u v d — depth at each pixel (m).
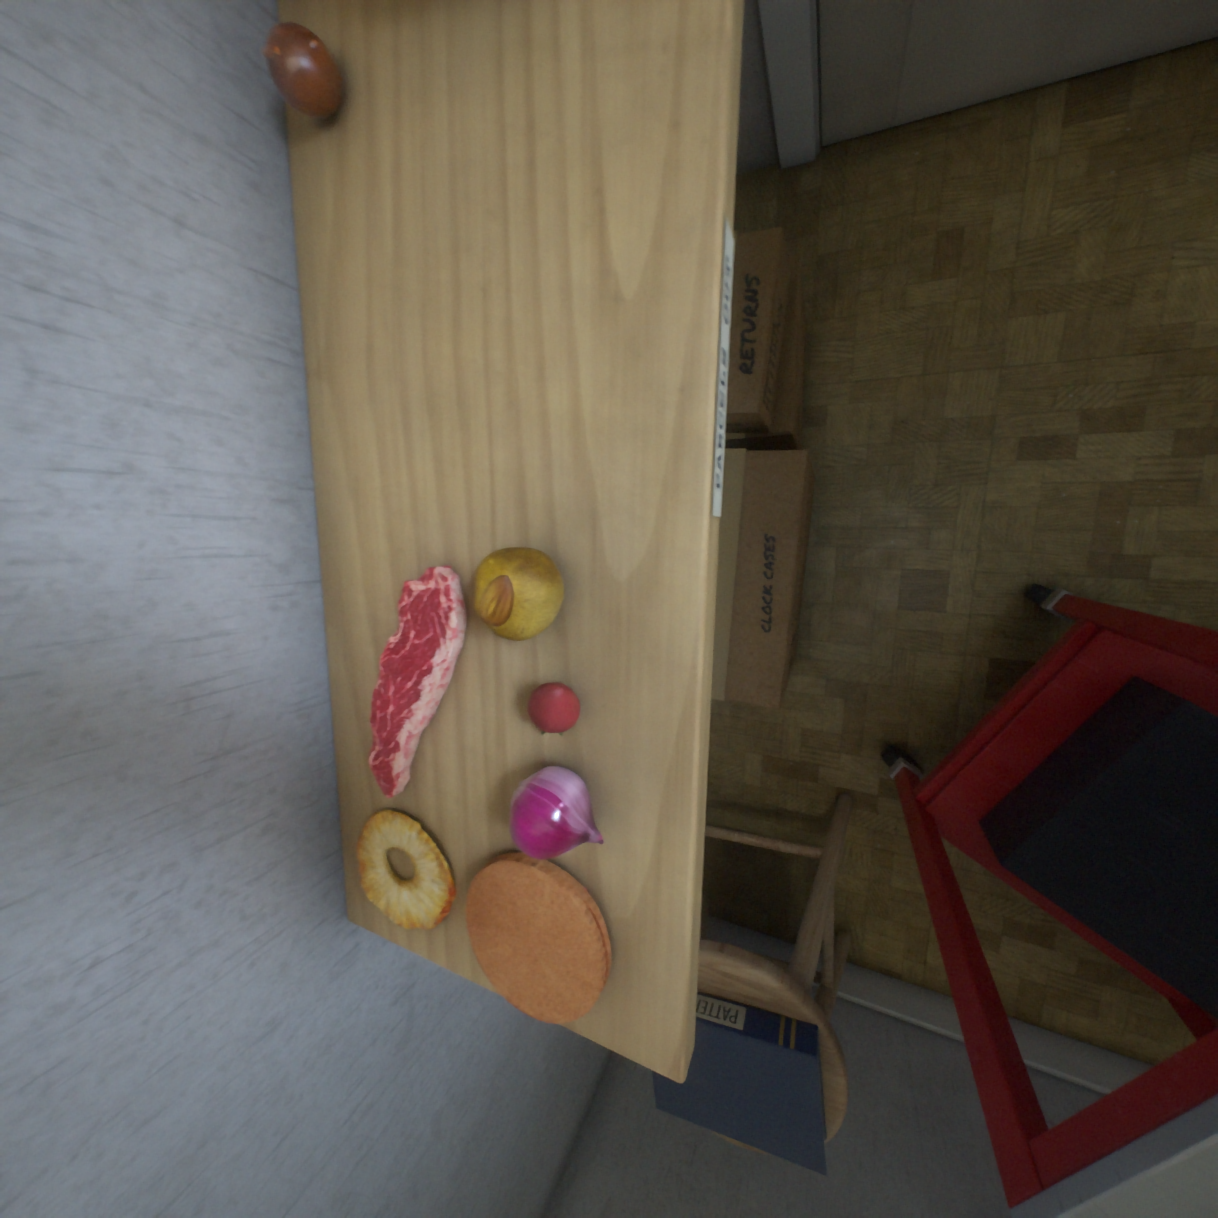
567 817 0.200
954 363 0.807
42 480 0.184
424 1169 0.412
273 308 0.254
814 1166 0.569
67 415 0.189
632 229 0.186
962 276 0.788
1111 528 0.755
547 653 0.227
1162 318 0.702
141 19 0.200
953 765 0.707
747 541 0.690
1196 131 0.665
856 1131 0.732
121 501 0.205
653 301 0.186
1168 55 0.667
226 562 0.243
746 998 0.621
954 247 0.787
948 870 0.588
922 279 0.810
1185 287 0.689
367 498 0.262
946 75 0.702
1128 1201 0.263
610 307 0.193
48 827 0.192
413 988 0.384
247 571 0.252
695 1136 0.722
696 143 0.173
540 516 0.219
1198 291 0.684
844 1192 0.663
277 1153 0.291
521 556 0.194
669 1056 0.229
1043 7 0.610
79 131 0.186
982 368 0.793
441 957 0.287
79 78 0.185
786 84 0.705
